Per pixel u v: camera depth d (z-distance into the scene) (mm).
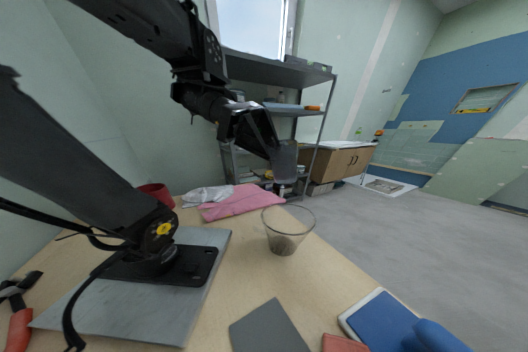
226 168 1392
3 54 348
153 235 173
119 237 150
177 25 155
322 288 213
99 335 154
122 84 788
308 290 210
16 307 182
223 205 434
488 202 1645
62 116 464
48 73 468
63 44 605
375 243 1088
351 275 232
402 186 1972
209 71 202
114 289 198
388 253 1002
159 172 1139
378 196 1832
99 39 676
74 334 134
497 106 1389
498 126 1462
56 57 533
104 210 130
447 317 665
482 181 1528
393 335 155
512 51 1257
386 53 1444
